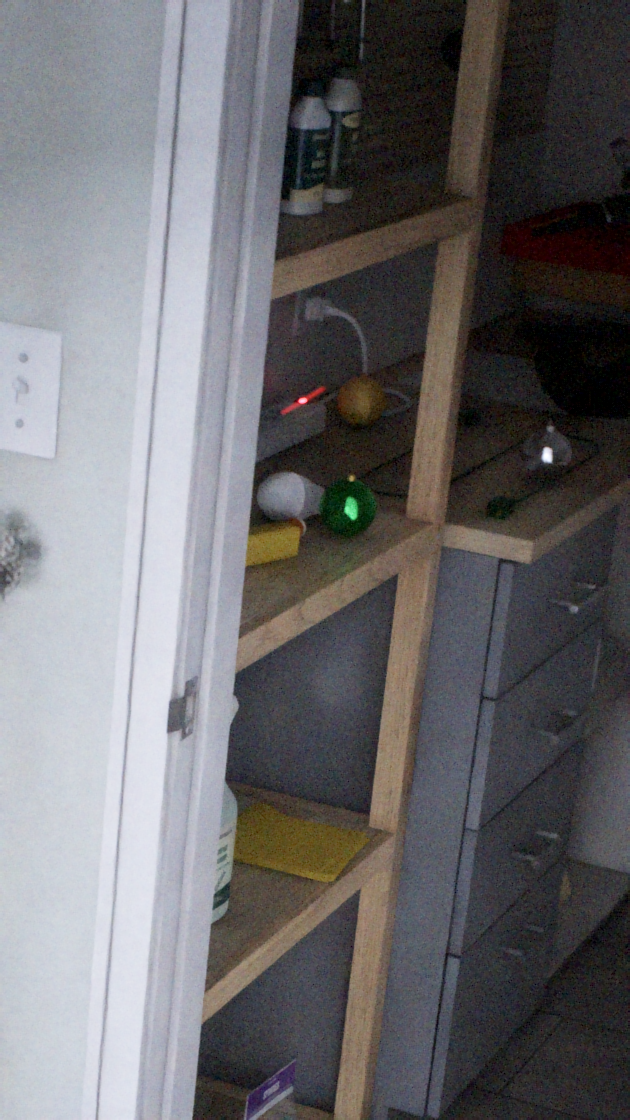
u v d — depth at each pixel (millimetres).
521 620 3347
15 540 2497
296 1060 3631
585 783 4353
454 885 3441
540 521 3324
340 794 3467
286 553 3002
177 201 2302
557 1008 4157
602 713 3963
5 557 2508
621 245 4103
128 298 2366
